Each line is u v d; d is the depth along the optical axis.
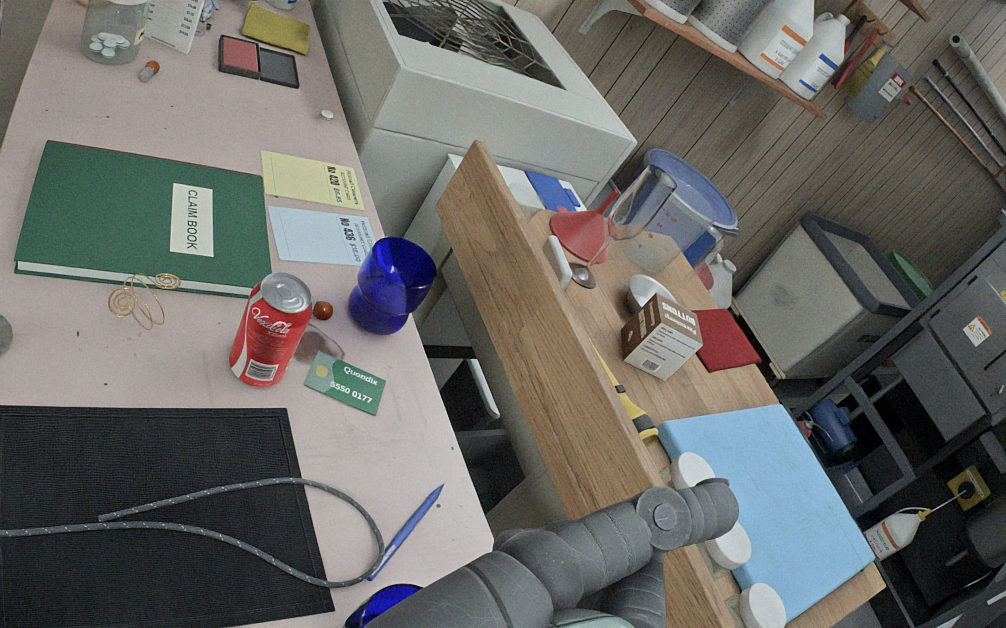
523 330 0.830
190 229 0.704
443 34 1.307
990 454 2.052
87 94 0.778
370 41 1.097
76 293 0.591
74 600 0.415
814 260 2.792
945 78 2.516
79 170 0.664
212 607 0.476
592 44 1.787
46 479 0.461
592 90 1.411
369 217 0.927
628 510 0.155
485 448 1.538
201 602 0.473
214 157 0.836
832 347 2.803
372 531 0.608
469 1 1.420
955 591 2.405
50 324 0.553
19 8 1.079
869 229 3.426
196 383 0.608
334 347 0.736
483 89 1.093
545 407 0.788
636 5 1.439
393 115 1.056
